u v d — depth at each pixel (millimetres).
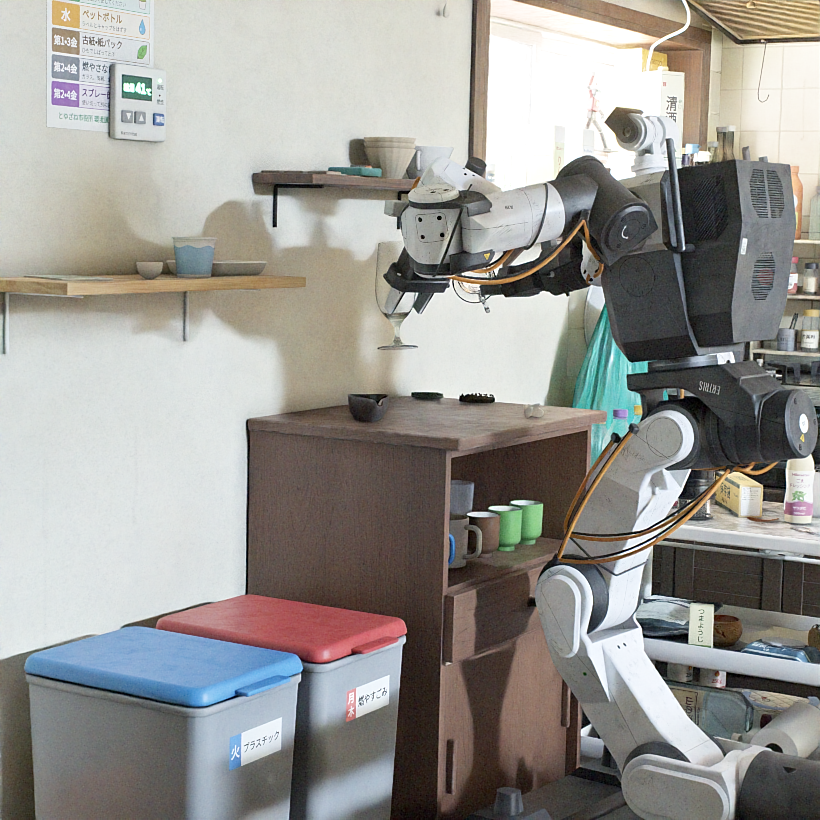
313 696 2772
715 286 2792
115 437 2924
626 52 4838
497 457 3620
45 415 2776
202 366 3112
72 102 2774
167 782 2537
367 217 3538
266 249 3250
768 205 2833
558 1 4156
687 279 2820
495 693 3260
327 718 2785
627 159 4536
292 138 3295
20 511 2743
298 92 3300
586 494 2963
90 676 2589
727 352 3092
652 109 4650
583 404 4190
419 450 3051
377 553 3113
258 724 2620
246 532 3262
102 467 2902
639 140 2906
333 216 3432
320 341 3426
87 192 2821
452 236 2630
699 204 2799
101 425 2892
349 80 3445
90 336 2853
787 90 5008
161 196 2980
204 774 2519
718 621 3799
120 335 2916
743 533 3479
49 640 2823
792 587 4514
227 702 2538
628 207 2691
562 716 3553
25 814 2805
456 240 2655
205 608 3011
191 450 3102
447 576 3059
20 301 2709
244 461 3240
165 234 2997
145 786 2560
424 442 3036
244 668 2616
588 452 3517
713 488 2885
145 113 2894
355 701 2839
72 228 2797
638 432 2906
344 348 3501
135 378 2957
